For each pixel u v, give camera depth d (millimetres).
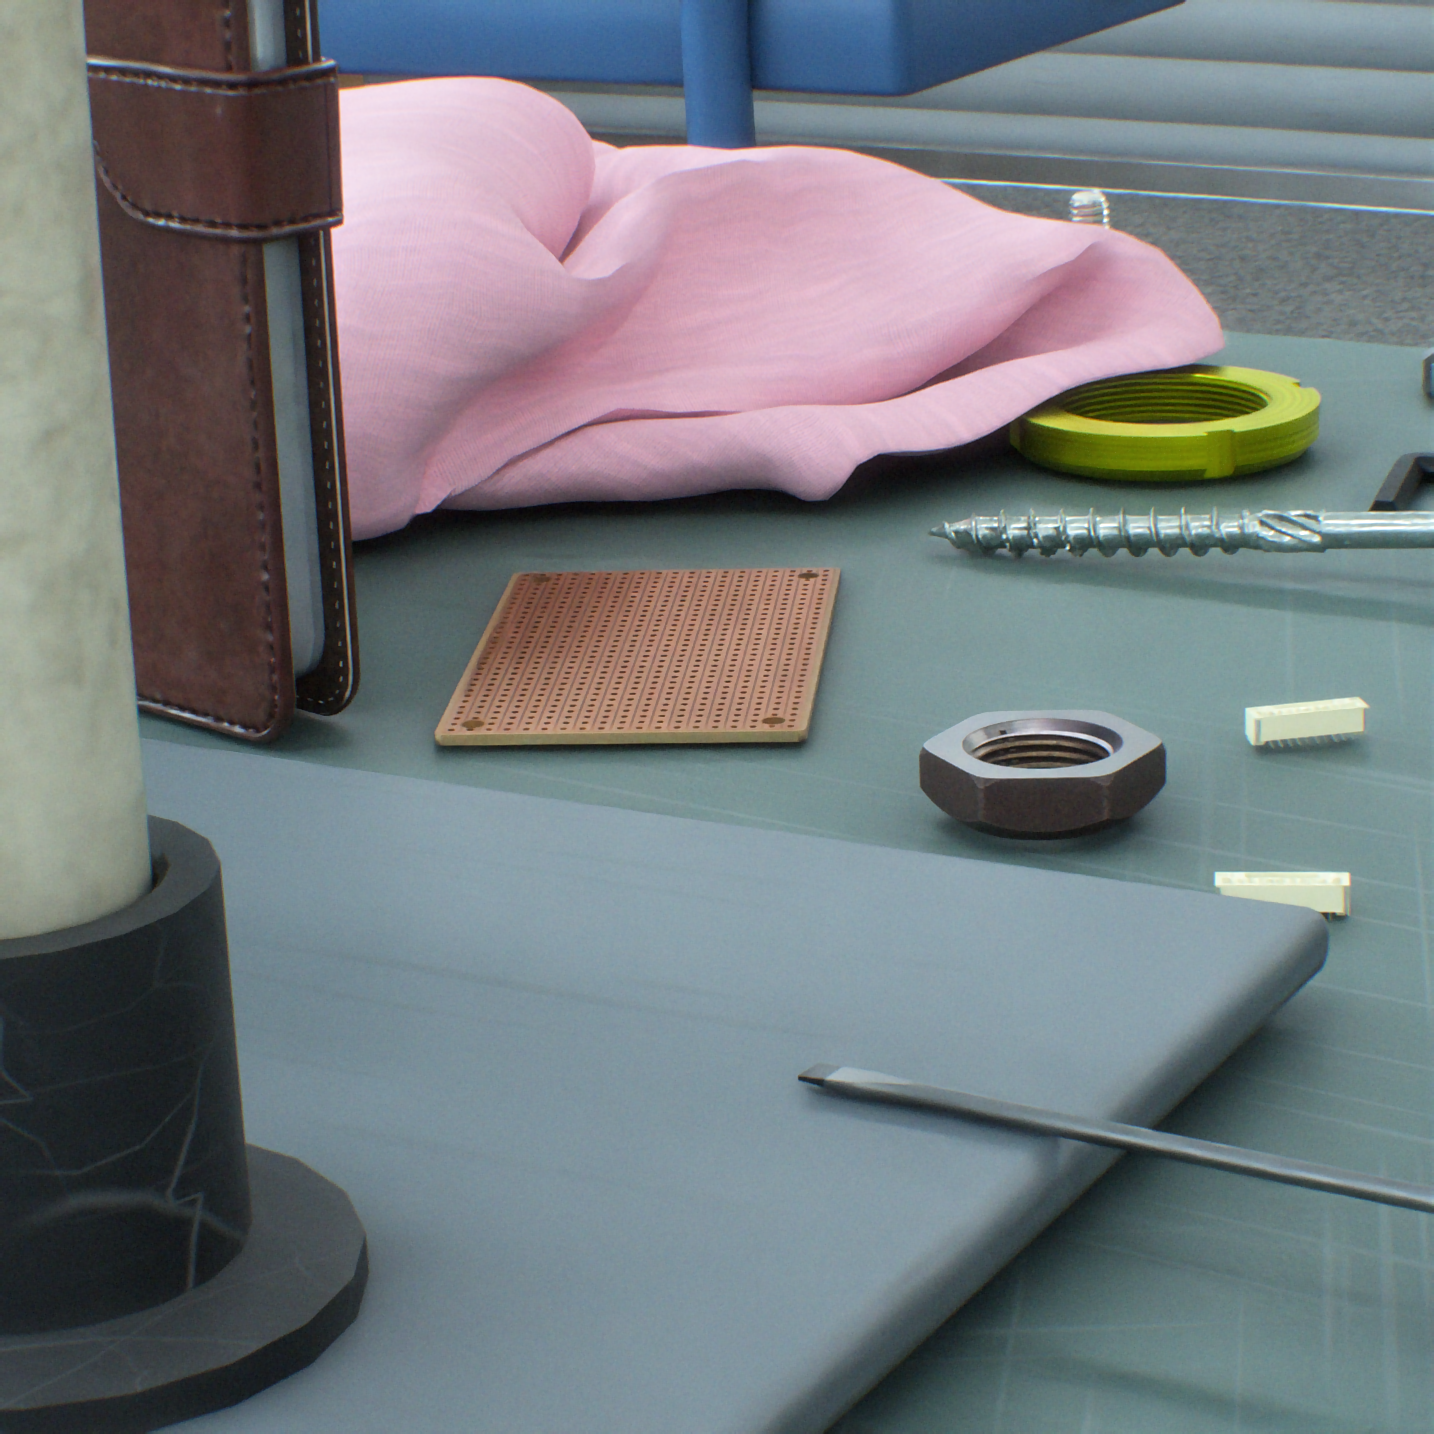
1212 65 4944
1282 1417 349
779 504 658
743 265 697
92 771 332
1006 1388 358
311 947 438
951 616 592
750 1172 376
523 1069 402
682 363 678
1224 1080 423
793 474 646
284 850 468
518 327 629
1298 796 509
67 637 327
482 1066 404
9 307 317
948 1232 362
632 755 536
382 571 628
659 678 559
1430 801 505
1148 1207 393
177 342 534
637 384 661
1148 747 498
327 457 540
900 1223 364
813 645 571
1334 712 525
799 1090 394
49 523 323
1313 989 446
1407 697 546
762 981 423
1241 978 419
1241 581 604
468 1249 362
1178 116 4983
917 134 5161
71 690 328
